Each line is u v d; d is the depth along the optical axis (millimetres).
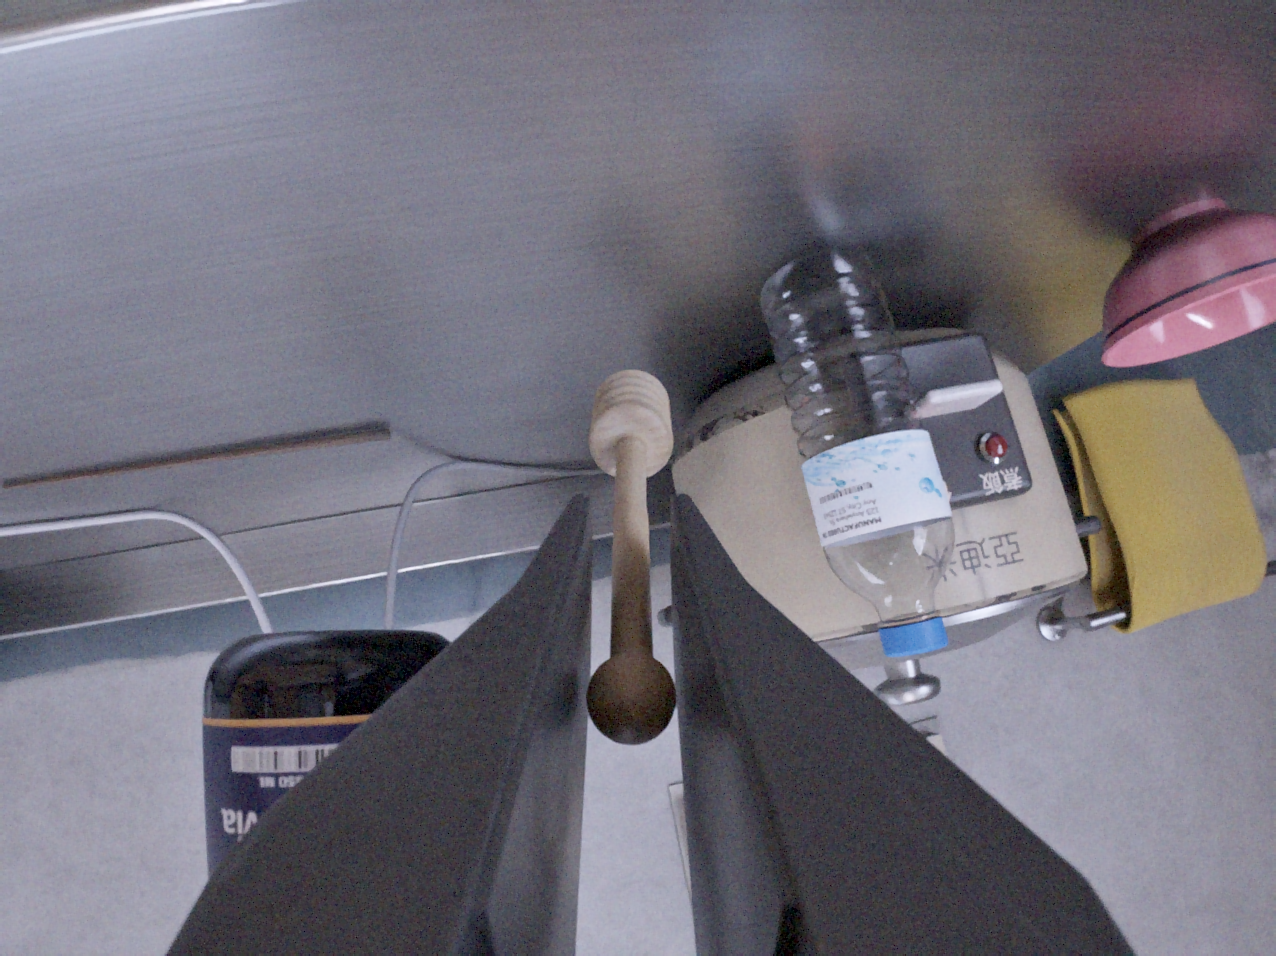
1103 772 632
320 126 170
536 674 64
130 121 152
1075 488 704
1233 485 632
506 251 246
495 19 151
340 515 570
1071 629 664
